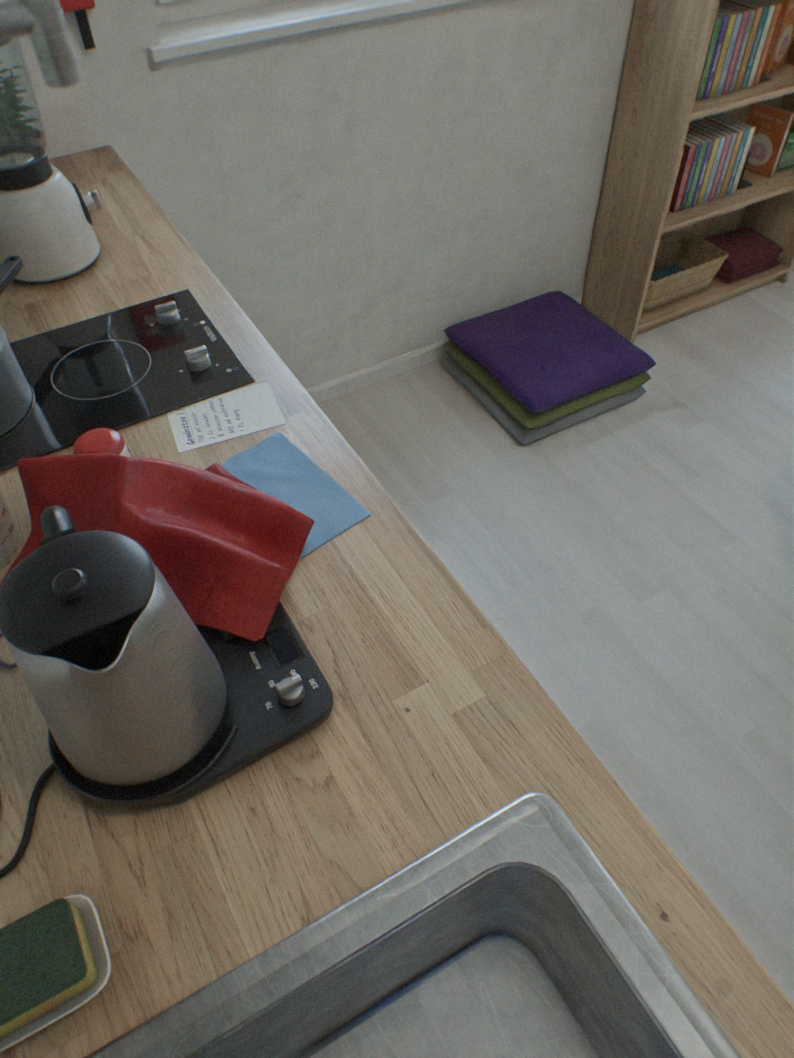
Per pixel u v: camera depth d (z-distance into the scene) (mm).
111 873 631
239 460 960
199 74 1662
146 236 1368
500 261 2480
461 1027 695
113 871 632
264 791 676
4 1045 534
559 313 2482
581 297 2779
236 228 1946
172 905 614
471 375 2416
